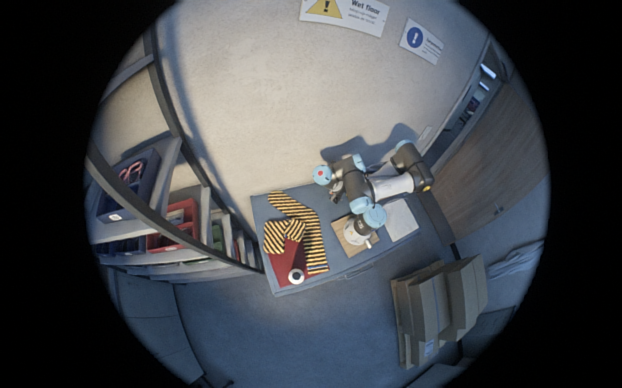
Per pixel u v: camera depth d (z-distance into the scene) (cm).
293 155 62.5
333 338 103.5
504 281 68.5
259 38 23.3
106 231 12.3
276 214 71.4
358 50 32.5
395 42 30.5
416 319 88.4
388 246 70.1
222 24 16.4
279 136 52.0
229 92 32.3
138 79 13.2
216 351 72.6
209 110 33.6
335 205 78.4
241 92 33.8
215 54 22.0
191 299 97.5
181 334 61.5
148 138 27.7
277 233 64.5
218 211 75.2
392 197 86.5
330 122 54.3
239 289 117.7
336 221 72.3
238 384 52.1
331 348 96.9
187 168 45.2
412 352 78.7
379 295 131.4
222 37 19.2
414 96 52.7
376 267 148.1
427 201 192.6
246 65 28.1
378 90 46.9
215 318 94.7
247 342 88.7
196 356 58.9
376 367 81.6
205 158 46.0
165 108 23.4
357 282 137.9
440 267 135.7
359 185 43.3
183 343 55.0
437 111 64.8
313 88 40.6
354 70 38.4
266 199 74.6
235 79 30.1
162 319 51.8
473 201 121.4
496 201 90.5
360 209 42.4
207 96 30.1
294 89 39.1
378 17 22.6
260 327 101.0
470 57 31.6
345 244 66.9
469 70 39.3
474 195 119.5
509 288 55.6
